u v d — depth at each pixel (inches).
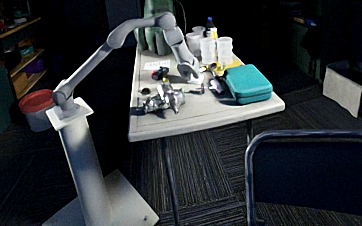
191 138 63.02
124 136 66.23
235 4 167.66
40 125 69.72
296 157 21.63
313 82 82.58
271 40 118.79
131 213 41.74
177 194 45.45
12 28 86.01
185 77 39.84
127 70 115.84
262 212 39.75
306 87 80.16
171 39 36.25
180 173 50.97
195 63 40.05
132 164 54.94
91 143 37.88
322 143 21.45
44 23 179.67
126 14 146.70
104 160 56.78
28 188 49.49
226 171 50.02
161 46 52.88
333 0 74.93
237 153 55.12
